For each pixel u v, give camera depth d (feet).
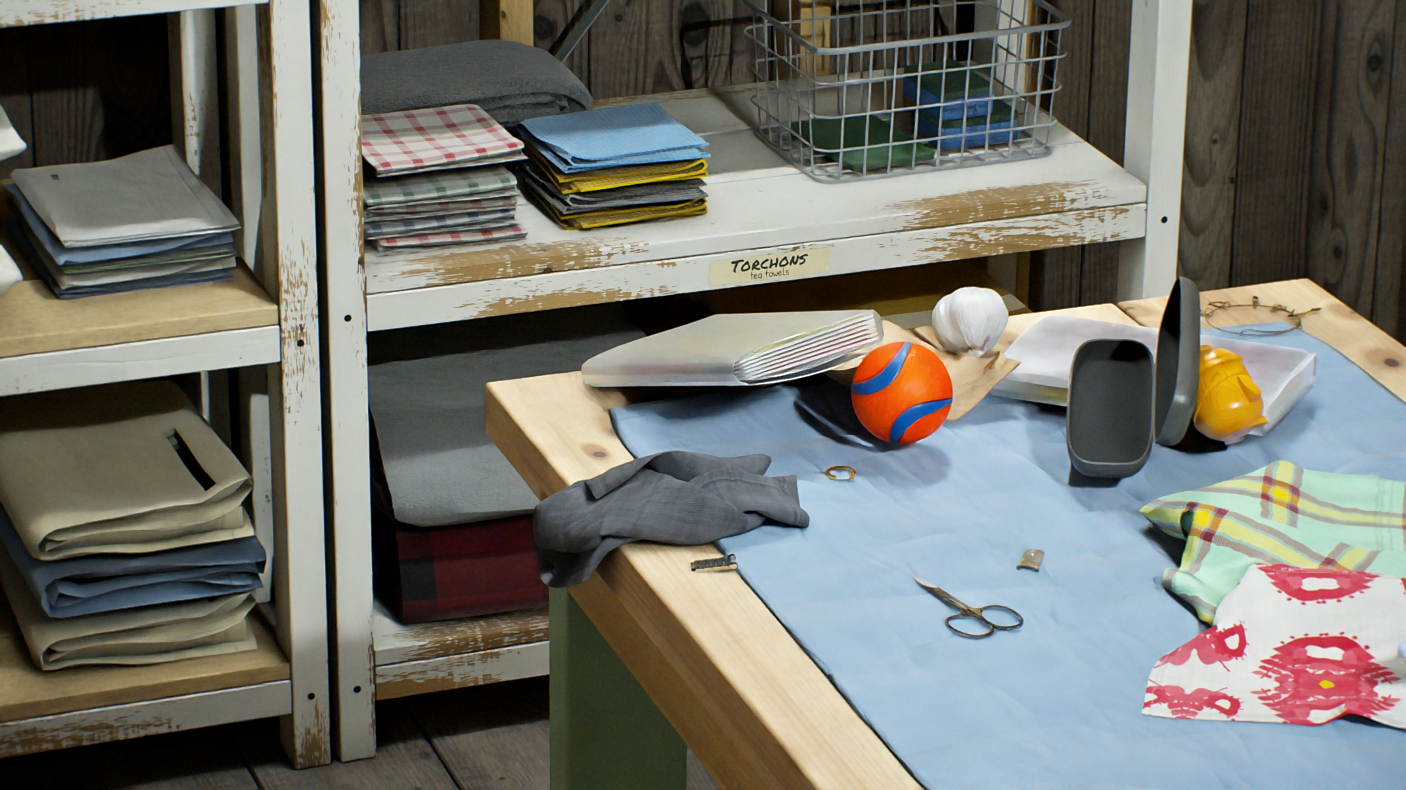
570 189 12.894
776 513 7.842
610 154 12.913
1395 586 7.556
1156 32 13.225
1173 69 13.283
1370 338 8.894
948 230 13.215
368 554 12.892
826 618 7.508
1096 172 13.543
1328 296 9.137
